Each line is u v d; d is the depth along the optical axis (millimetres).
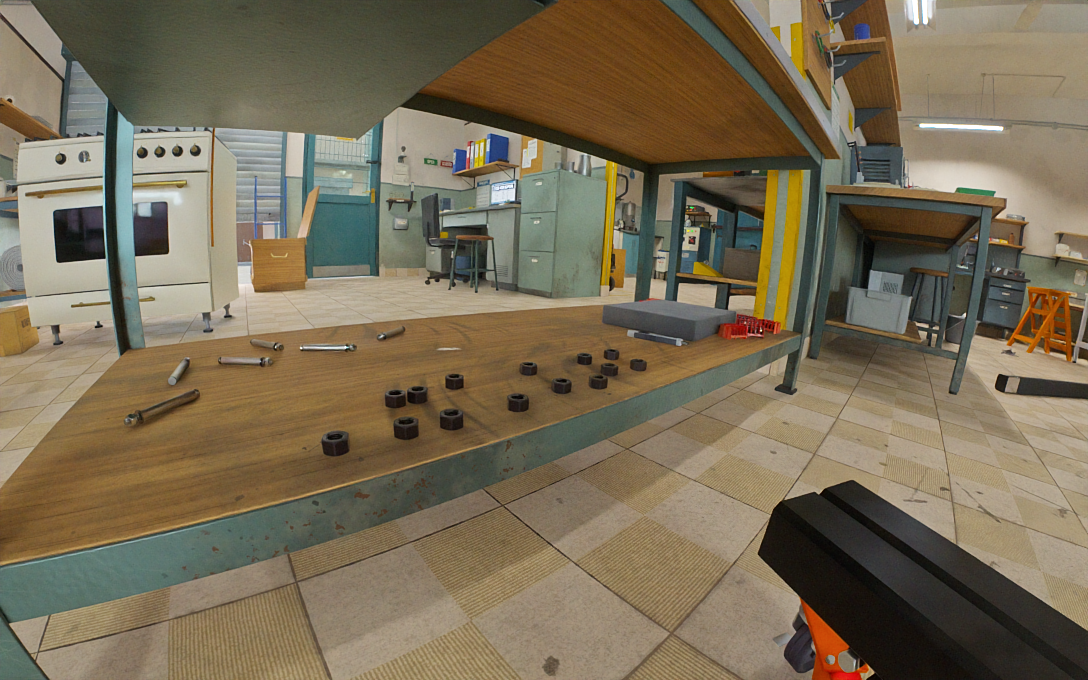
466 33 357
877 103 1685
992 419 923
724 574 440
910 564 146
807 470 689
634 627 368
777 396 1120
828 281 1544
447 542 486
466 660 320
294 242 3030
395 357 624
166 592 310
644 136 1110
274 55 356
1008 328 3333
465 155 4731
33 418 563
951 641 100
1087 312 2099
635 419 524
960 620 107
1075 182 2548
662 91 762
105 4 180
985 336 3524
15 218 1502
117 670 207
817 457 740
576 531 527
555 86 790
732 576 436
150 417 321
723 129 946
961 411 1001
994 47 2318
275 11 271
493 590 413
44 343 1119
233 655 269
